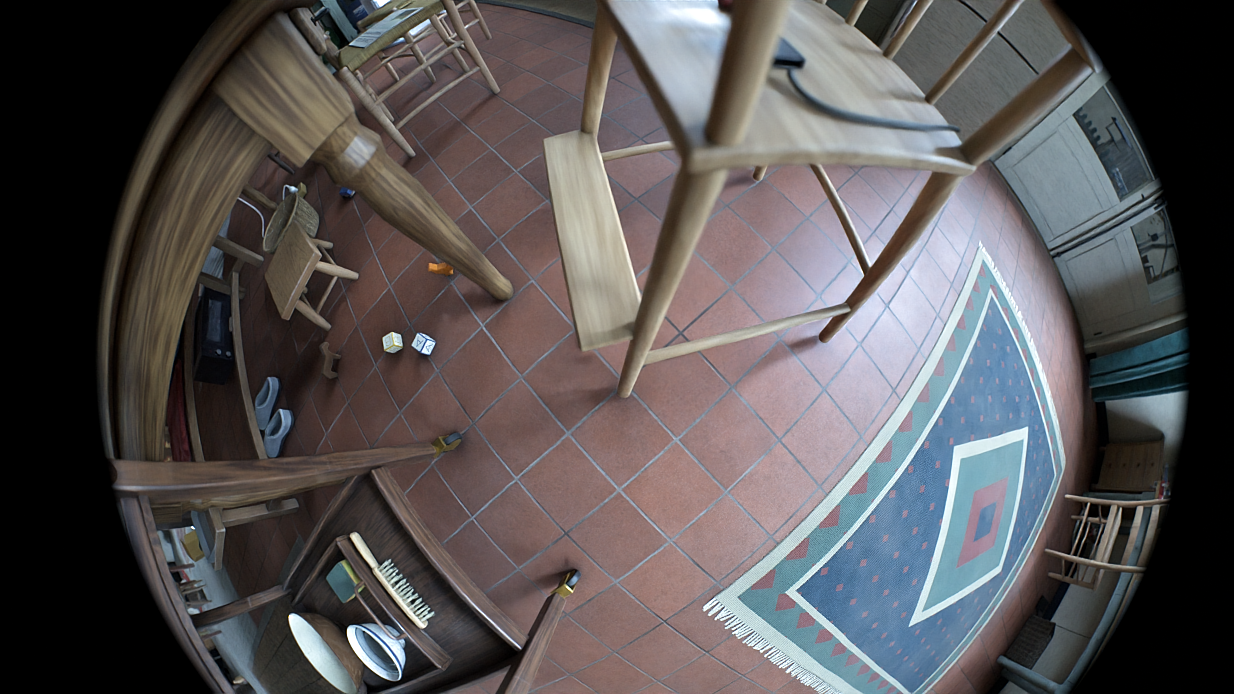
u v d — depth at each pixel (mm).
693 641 582
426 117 839
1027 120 70
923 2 83
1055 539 521
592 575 615
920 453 642
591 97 360
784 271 722
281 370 688
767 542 624
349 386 681
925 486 627
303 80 91
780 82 152
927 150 147
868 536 612
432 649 328
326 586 346
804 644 564
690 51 157
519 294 715
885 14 502
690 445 662
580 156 434
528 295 714
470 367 689
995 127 103
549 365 689
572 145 439
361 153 208
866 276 404
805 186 765
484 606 355
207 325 530
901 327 701
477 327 703
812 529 622
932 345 693
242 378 551
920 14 98
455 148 799
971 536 588
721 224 741
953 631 516
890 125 147
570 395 679
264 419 622
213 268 797
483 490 645
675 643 582
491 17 994
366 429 663
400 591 360
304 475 238
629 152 544
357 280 731
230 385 676
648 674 563
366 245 750
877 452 647
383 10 456
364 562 361
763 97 148
